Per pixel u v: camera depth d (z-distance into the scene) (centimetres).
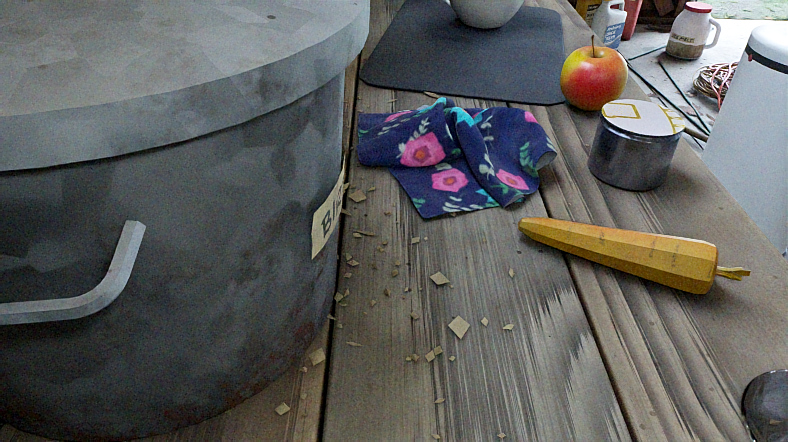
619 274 36.6
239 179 20.4
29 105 14.7
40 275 19.0
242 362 26.1
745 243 39.5
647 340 32.2
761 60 140.3
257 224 22.2
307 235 25.7
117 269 17.1
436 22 74.3
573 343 31.9
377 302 34.0
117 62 15.9
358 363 30.4
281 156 21.6
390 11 78.3
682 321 33.4
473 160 43.8
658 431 27.6
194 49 16.9
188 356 23.8
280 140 21.1
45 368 22.2
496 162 45.9
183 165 18.5
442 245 38.4
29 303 16.3
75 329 20.9
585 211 42.0
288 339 28.0
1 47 15.9
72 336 21.1
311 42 19.1
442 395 28.9
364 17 22.7
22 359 21.9
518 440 27.0
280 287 25.4
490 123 46.7
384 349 31.2
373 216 40.8
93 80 15.4
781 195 150.1
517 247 38.5
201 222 20.2
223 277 22.4
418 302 34.1
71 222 18.0
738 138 150.2
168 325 22.2
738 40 318.4
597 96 52.3
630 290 35.4
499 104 56.0
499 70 62.1
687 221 41.4
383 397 28.7
